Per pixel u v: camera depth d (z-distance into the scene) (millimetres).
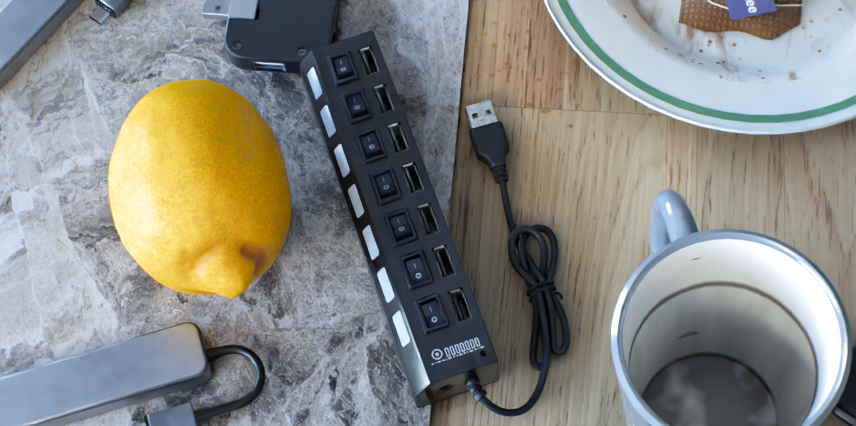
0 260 680
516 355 648
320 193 683
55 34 728
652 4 709
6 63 711
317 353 652
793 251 557
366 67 685
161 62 717
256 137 625
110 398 638
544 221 673
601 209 673
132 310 666
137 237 615
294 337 655
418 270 638
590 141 687
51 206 690
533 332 646
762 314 596
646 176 678
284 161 691
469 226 674
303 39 702
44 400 640
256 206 611
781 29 696
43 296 671
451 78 703
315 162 690
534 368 640
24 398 641
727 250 569
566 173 682
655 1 710
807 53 693
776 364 610
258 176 615
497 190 680
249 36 704
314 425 638
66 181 694
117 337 661
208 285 618
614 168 681
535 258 666
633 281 557
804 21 700
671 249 562
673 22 705
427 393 627
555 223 672
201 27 724
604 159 683
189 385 646
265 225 617
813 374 574
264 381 642
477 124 685
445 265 650
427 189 655
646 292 569
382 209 652
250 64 705
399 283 638
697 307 602
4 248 682
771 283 577
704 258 573
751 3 696
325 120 678
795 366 594
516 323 654
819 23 699
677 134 686
